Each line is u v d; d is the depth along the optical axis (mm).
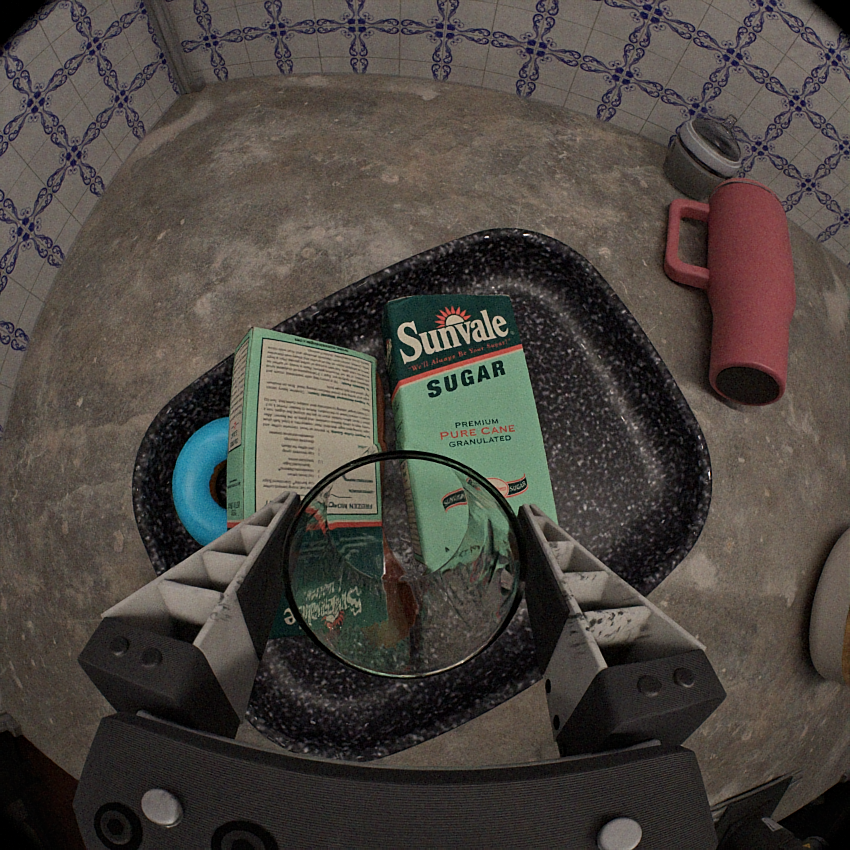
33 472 277
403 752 257
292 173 351
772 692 271
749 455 320
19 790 517
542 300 330
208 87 388
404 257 335
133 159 356
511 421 265
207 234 333
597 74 325
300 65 374
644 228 361
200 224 335
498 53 333
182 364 307
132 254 326
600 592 89
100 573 267
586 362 322
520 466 260
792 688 272
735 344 267
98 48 187
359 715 255
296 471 223
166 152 357
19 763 630
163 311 315
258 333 224
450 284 318
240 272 326
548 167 369
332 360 252
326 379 246
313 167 353
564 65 327
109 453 288
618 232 356
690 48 233
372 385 272
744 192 282
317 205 343
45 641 244
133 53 246
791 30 122
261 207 341
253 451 210
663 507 296
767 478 316
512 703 270
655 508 299
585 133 388
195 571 82
